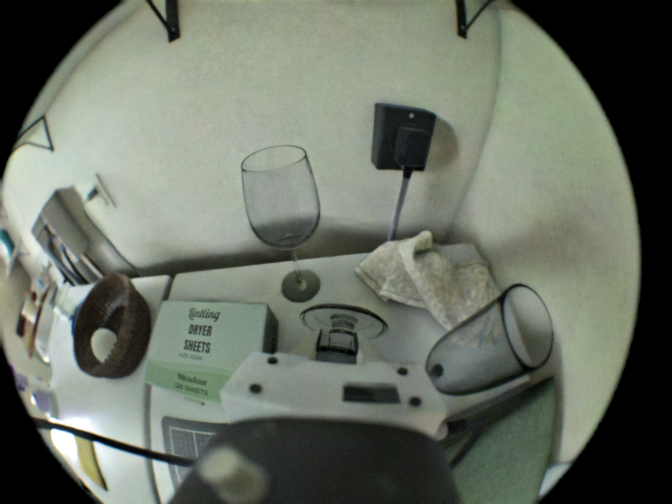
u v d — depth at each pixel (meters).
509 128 0.206
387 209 0.450
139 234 0.413
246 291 0.338
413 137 0.242
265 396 0.077
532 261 0.231
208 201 0.383
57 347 0.206
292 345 0.277
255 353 0.113
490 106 0.219
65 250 0.277
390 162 0.312
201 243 0.477
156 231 0.418
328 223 0.472
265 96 0.240
